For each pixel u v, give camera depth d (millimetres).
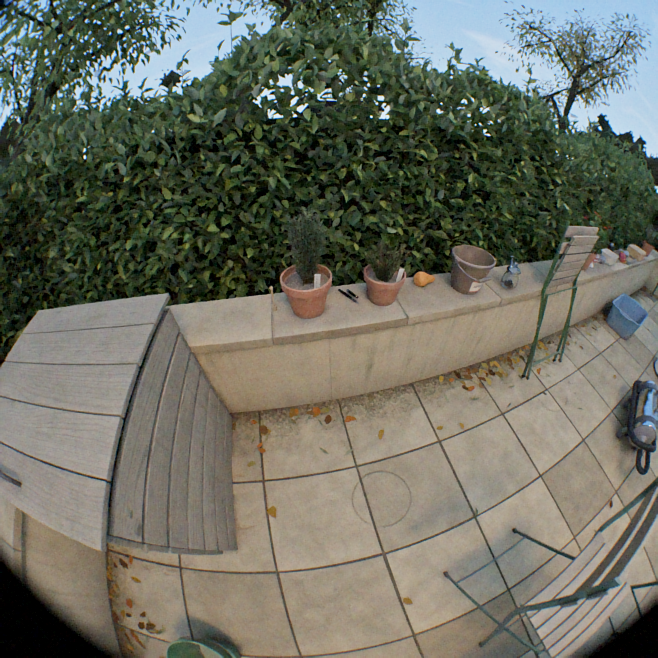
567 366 1324
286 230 1253
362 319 937
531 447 926
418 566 556
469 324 1147
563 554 338
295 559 582
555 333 1593
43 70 514
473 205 1433
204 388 834
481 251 1094
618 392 1059
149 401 463
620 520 405
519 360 1405
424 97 895
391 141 986
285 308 973
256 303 992
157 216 967
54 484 156
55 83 782
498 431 1034
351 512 765
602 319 1703
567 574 196
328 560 590
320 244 802
